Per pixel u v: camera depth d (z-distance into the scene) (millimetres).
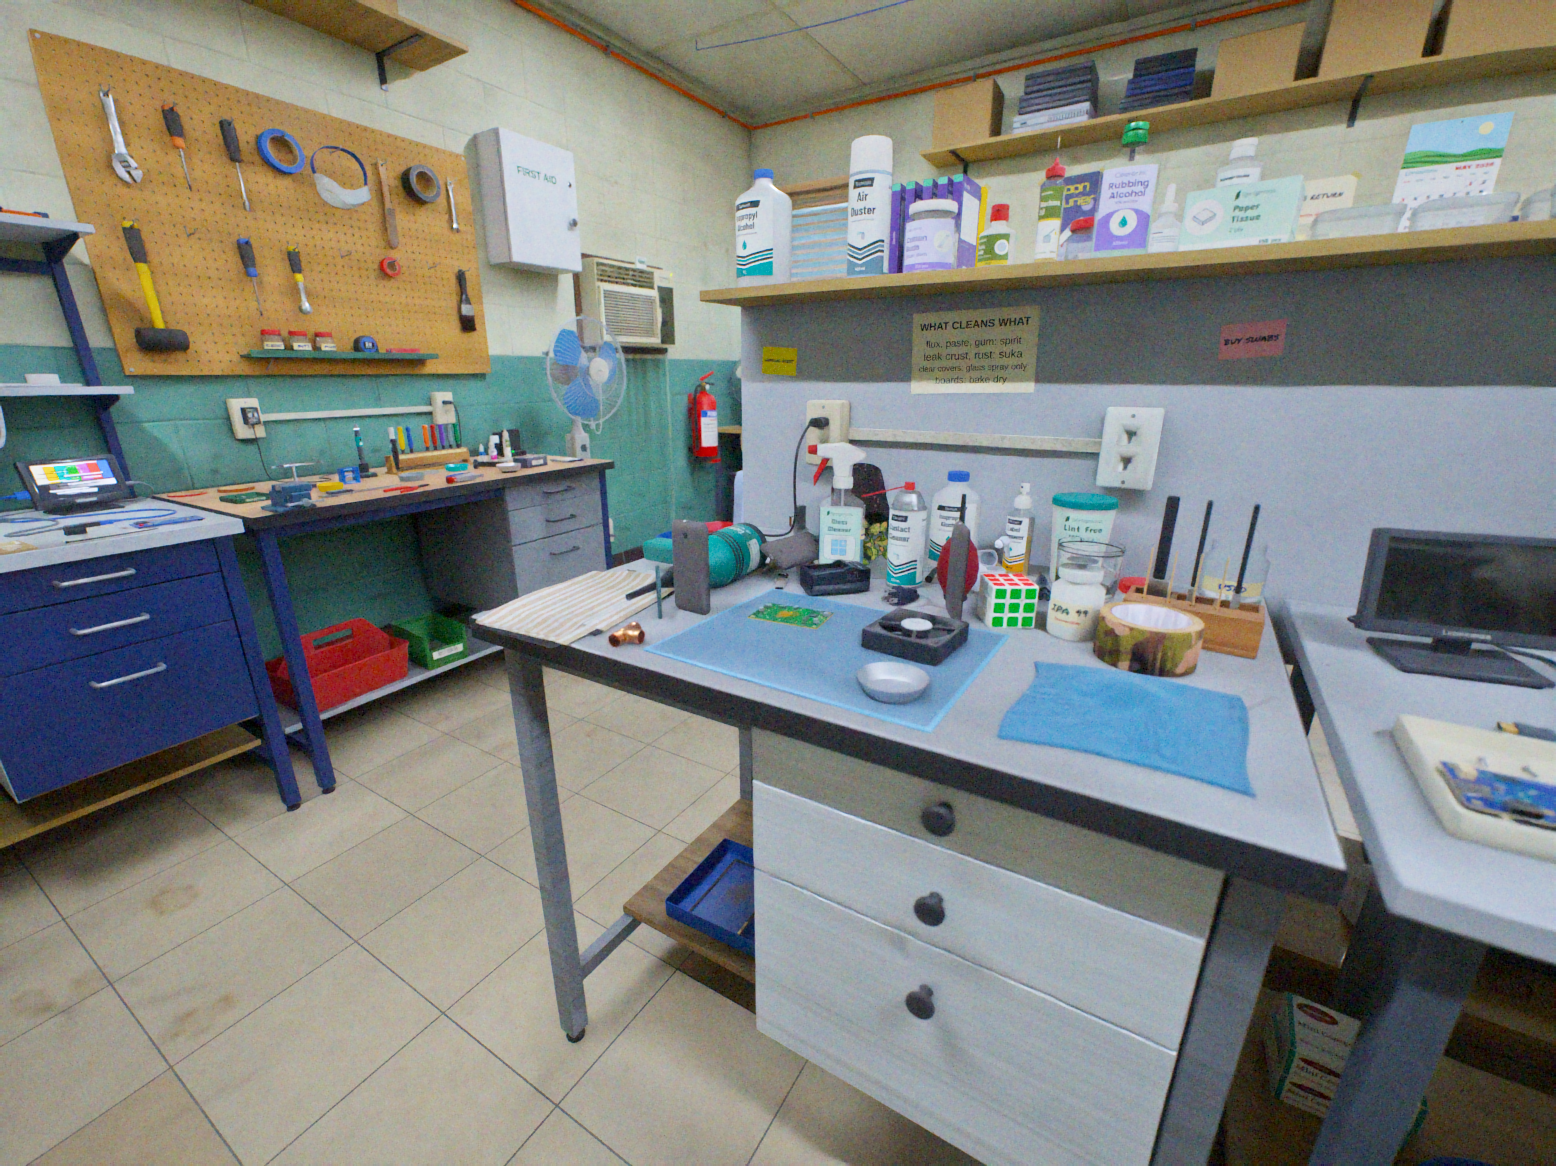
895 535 947
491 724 2178
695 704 687
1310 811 472
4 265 1537
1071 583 772
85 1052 1118
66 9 1561
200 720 1525
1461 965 421
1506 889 401
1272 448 888
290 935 1349
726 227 3809
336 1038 1138
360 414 2274
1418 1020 442
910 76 3299
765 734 686
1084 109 2807
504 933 1354
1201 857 461
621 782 1865
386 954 1304
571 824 1689
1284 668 704
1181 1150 568
